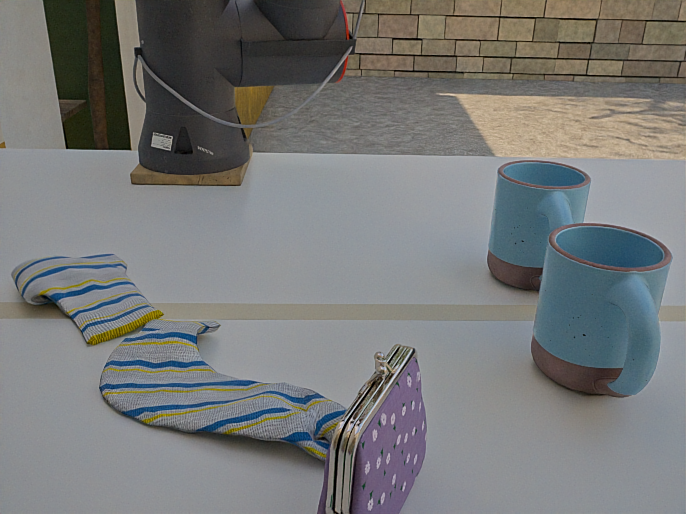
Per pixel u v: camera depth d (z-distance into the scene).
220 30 0.834
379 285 0.646
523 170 0.662
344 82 5.785
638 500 0.405
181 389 0.477
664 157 3.985
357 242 0.735
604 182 0.935
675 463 0.434
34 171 0.924
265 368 0.519
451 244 0.735
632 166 1.004
